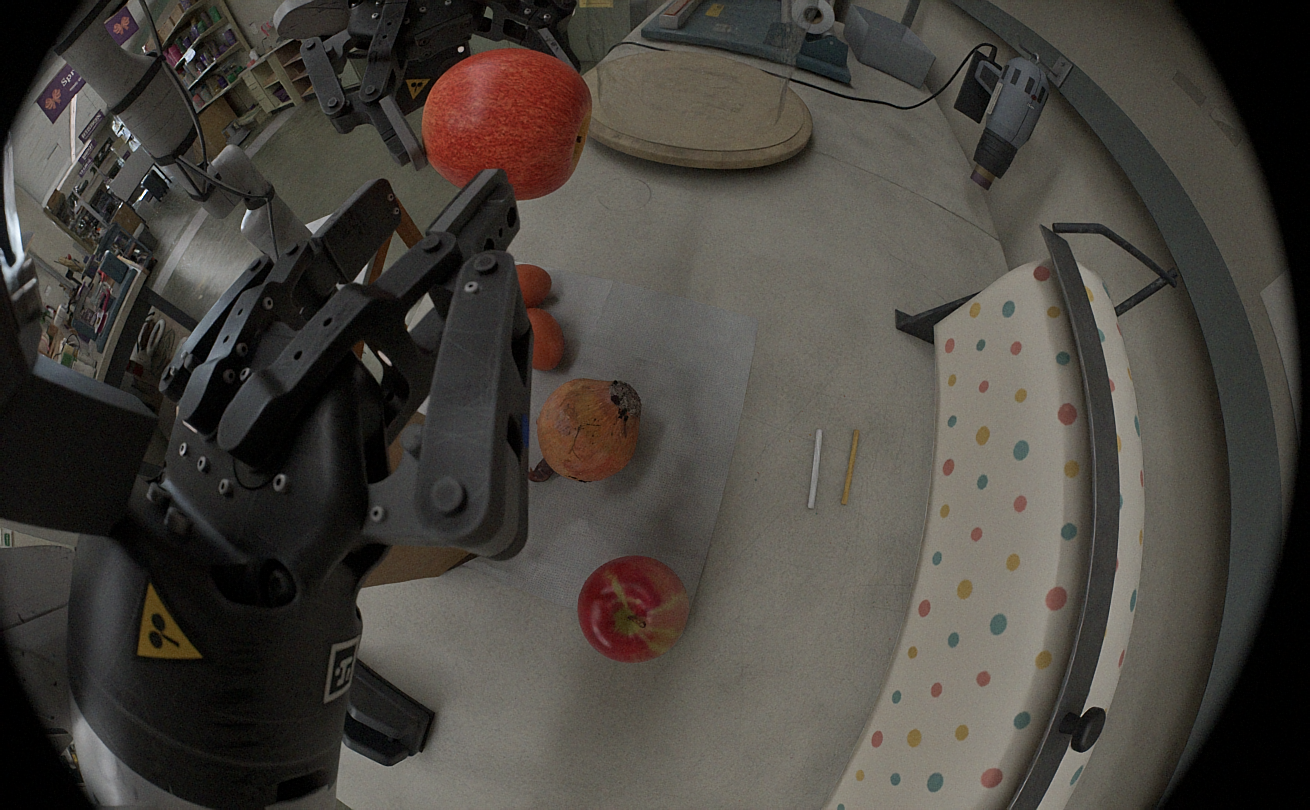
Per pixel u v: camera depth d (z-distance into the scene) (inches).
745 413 12.55
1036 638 3.95
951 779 3.60
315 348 2.22
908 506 11.22
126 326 20.45
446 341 2.49
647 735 9.15
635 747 9.00
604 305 13.94
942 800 3.33
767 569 10.88
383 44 4.00
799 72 21.09
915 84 22.20
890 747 6.13
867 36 20.16
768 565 10.92
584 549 11.23
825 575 10.68
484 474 2.01
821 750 8.45
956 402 9.65
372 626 10.26
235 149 11.11
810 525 11.26
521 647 10.24
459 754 8.71
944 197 16.56
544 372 13.15
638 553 11.16
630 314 13.80
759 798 7.93
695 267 14.50
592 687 9.79
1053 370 5.81
